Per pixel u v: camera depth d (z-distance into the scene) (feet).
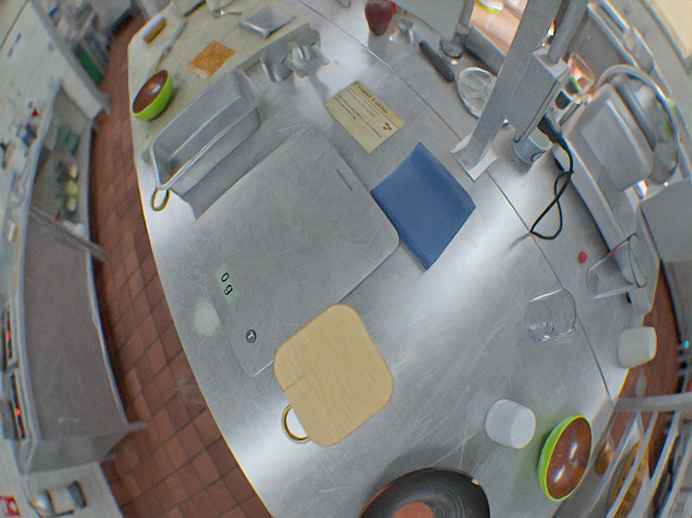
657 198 0.827
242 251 1.324
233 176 1.581
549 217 1.412
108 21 7.390
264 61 1.742
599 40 3.084
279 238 1.331
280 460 1.154
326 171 1.416
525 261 1.350
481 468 1.078
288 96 1.733
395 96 1.686
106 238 4.956
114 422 2.966
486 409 1.163
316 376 0.787
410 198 1.442
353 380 0.779
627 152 0.869
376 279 1.372
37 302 2.089
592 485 1.290
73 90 4.376
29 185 2.175
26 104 2.134
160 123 1.670
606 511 0.746
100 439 2.541
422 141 1.578
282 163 1.446
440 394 1.206
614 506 0.605
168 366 4.123
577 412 1.074
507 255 1.366
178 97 1.729
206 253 1.333
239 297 1.261
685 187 0.469
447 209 1.406
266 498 1.095
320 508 1.078
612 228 1.145
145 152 1.633
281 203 1.380
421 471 0.938
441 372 1.234
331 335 0.817
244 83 1.540
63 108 4.343
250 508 3.437
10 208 2.204
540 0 0.551
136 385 4.015
